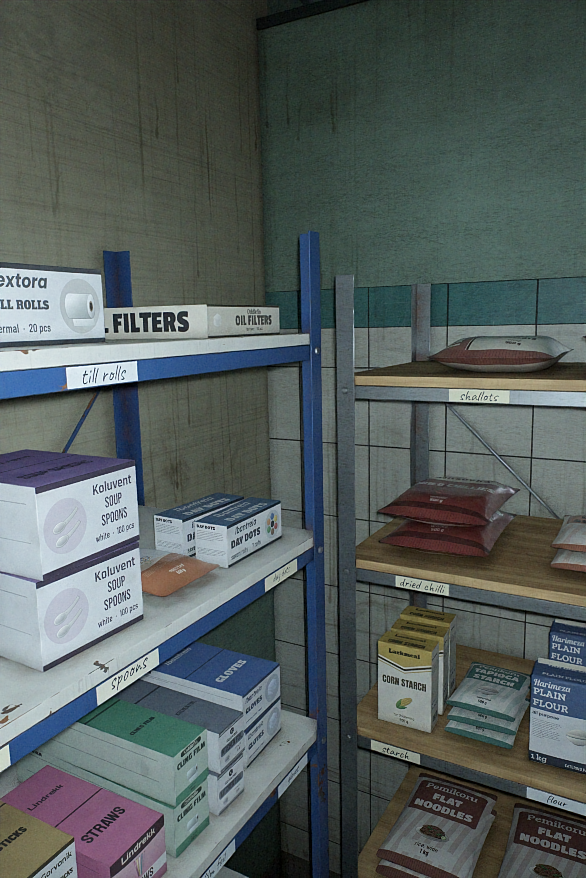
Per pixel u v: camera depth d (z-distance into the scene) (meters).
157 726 0.972
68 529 0.726
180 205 1.492
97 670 0.720
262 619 1.916
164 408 1.488
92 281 0.783
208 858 0.928
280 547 1.093
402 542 1.278
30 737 0.647
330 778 1.967
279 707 1.198
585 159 1.397
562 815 1.507
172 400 1.510
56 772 0.977
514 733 1.245
